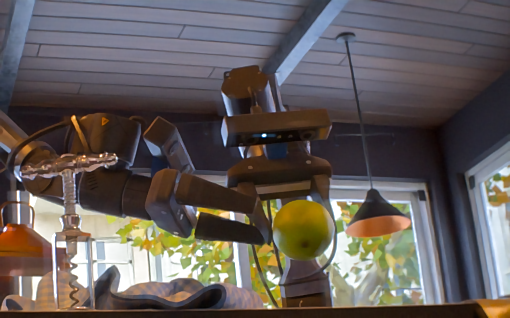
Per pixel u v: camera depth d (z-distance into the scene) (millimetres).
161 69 4465
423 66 4585
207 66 4473
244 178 1039
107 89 4627
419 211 5293
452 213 5217
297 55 4197
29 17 3710
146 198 1007
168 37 4174
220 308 803
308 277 1436
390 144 5264
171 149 1003
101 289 874
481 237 5026
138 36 4140
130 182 1017
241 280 4804
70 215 847
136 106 4842
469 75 4705
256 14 4019
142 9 3917
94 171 1027
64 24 3984
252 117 1029
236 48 4311
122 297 784
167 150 999
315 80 4684
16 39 3872
